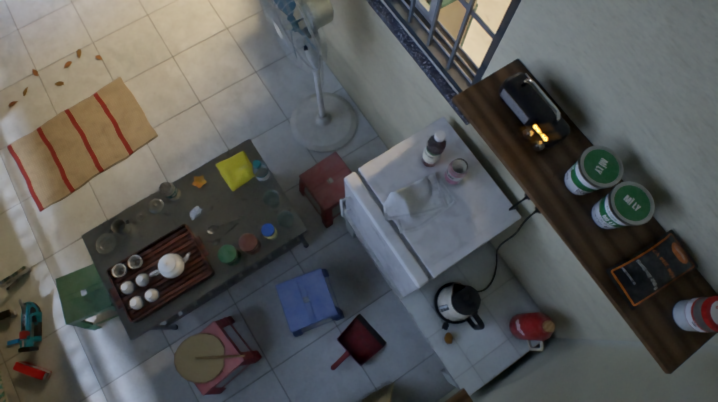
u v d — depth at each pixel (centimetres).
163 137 257.8
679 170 87.0
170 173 251.2
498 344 184.4
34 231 239.8
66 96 265.1
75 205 244.6
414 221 147.9
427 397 218.2
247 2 287.5
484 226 148.1
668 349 91.3
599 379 127.8
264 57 275.1
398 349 224.8
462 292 168.9
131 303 178.4
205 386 193.2
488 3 290.5
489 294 190.5
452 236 146.9
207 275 185.6
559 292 164.3
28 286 230.8
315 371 221.0
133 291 183.6
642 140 91.4
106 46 276.1
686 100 77.5
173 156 254.3
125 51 275.1
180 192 198.9
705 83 72.6
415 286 144.6
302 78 271.0
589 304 149.1
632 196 90.5
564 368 152.8
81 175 249.4
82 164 251.7
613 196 90.4
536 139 102.0
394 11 158.6
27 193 246.3
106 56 273.9
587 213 100.0
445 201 150.3
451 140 157.3
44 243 237.9
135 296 182.8
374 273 236.2
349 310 230.2
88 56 273.7
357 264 237.5
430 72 153.1
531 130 101.5
